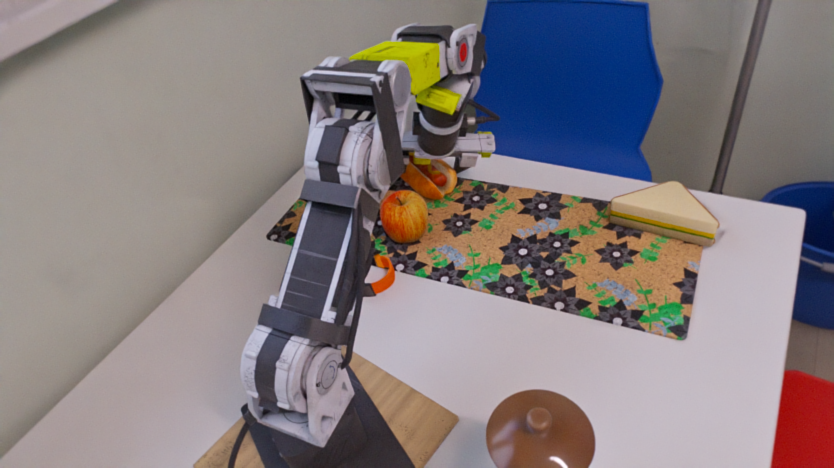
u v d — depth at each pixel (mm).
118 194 743
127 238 769
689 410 576
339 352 522
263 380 492
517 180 886
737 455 537
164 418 673
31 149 639
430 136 753
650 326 650
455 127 738
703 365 609
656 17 1418
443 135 743
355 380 645
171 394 697
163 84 761
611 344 646
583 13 1180
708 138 1557
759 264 694
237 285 818
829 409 811
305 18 962
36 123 637
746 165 1554
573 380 622
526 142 1379
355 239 504
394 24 1191
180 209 833
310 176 536
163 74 758
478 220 828
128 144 738
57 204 678
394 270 786
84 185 701
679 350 627
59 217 684
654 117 1594
